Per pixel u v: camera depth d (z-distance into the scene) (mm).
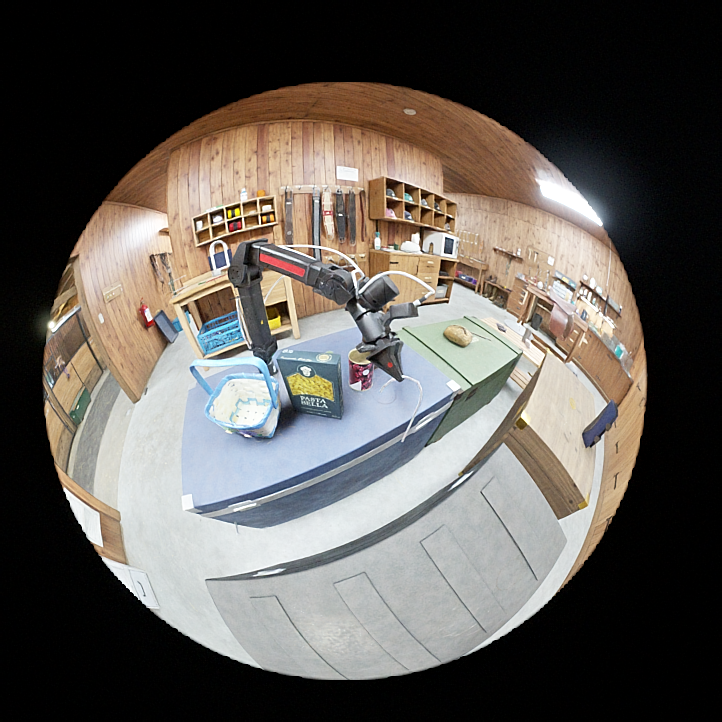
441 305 2774
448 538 259
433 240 2073
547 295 1113
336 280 332
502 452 391
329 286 338
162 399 1366
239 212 1118
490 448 567
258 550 606
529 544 159
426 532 284
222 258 1321
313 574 228
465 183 1795
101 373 1925
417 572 216
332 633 104
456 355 861
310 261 335
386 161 1175
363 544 350
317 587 204
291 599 174
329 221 1624
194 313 1578
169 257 2219
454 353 873
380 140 867
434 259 2095
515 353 890
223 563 495
